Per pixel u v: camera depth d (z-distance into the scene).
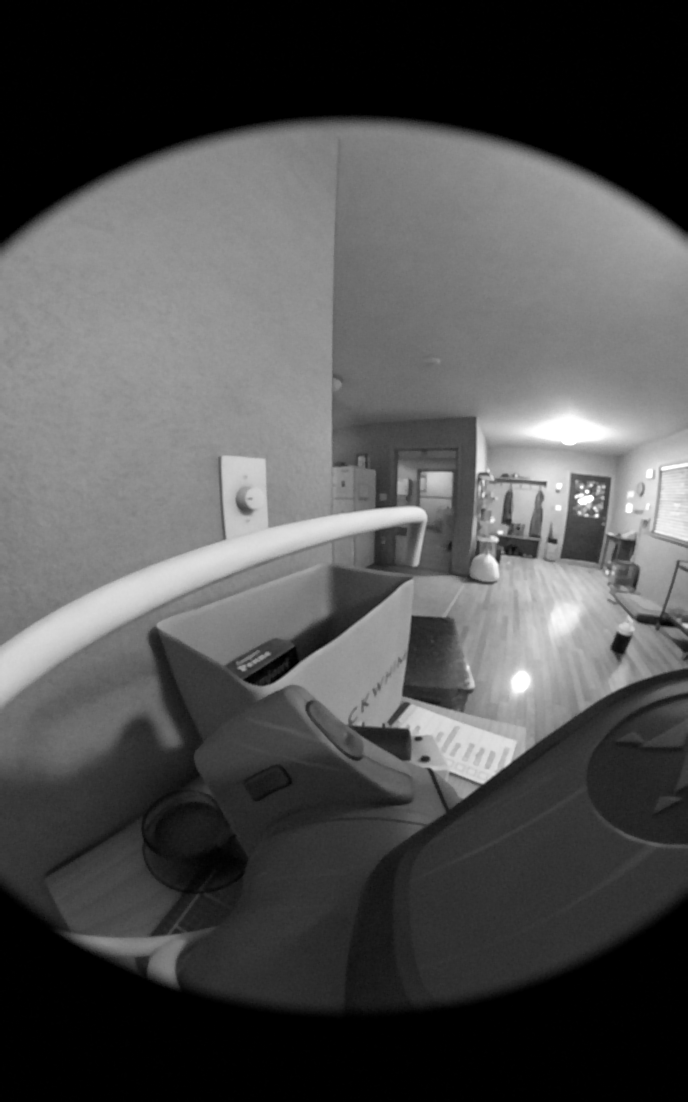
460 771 0.304
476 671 1.749
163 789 0.249
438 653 1.446
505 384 2.088
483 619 2.550
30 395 0.111
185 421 0.240
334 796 0.075
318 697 0.216
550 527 5.130
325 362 0.405
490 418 3.273
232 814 0.079
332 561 0.535
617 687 1.334
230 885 0.146
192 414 0.244
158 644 0.256
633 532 3.359
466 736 0.368
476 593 3.263
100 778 0.181
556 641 2.032
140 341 0.168
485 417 3.259
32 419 0.120
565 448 4.312
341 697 0.252
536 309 0.931
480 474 3.684
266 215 0.187
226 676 0.178
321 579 0.468
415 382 2.324
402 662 0.410
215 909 0.115
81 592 0.184
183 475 0.255
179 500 0.257
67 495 0.162
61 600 0.168
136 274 0.128
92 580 0.192
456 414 3.285
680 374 0.946
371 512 0.063
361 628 0.259
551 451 4.688
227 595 0.333
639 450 3.051
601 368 1.333
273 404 0.335
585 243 0.379
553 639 2.070
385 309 1.173
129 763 0.215
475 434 3.374
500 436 4.238
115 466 0.193
